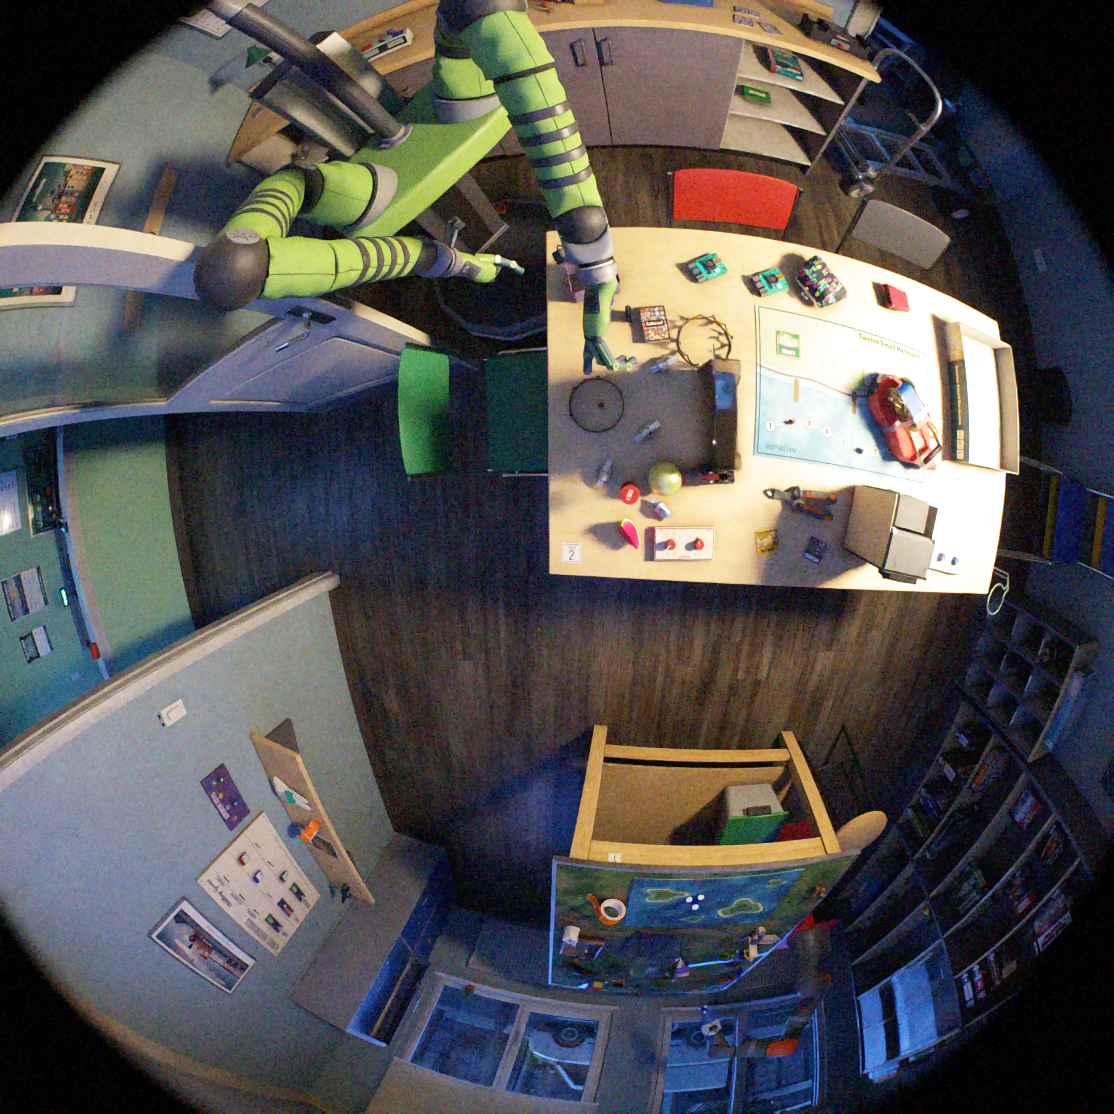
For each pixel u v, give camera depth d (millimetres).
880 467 752
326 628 2034
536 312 1295
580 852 1227
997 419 574
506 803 2323
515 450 1262
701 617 1723
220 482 2208
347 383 1442
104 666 1617
